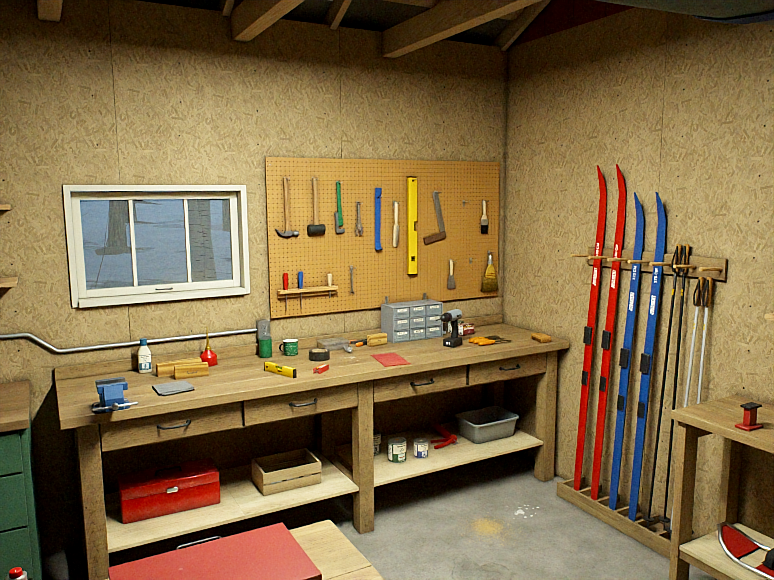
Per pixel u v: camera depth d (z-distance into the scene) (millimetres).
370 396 3307
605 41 3484
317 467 3384
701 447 3154
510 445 3895
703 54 2988
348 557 1856
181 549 1722
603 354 3552
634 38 3317
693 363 3157
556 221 3916
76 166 3075
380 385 3329
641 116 3316
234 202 3519
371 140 3801
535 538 3331
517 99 4143
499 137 4244
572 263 3825
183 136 3291
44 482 3180
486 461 4298
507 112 4239
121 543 2829
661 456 3366
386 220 3889
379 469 3570
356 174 3756
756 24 2762
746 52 2810
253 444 3684
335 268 3766
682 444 2756
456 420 4366
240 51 3375
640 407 3330
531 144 4060
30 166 2984
